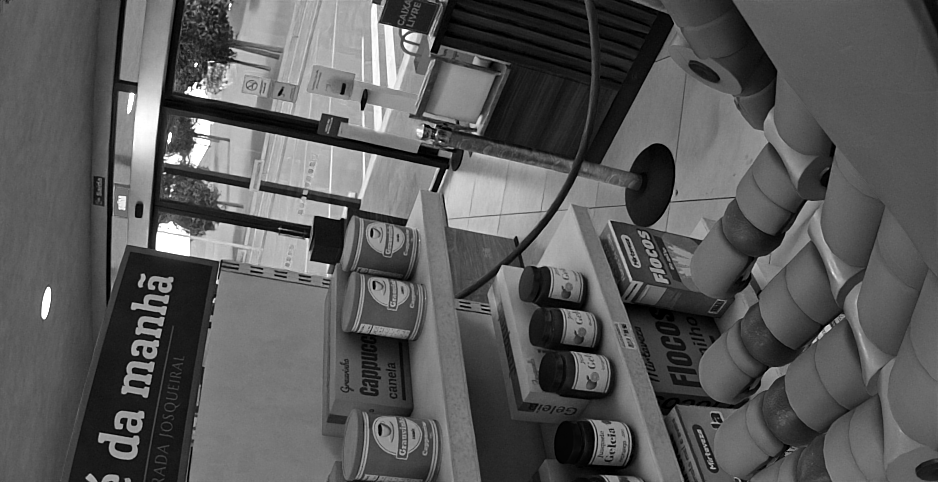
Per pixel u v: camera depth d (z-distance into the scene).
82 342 6.103
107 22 4.585
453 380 1.059
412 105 5.125
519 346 1.260
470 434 0.995
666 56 2.835
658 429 1.059
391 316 1.176
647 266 1.331
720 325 1.381
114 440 1.082
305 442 1.204
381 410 1.157
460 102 2.999
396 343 1.254
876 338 0.096
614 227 1.390
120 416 1.117
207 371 1.241
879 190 0.050
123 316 1.265
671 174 2.652
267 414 1.220
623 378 1.140
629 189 2.896
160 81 4.804
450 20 2.700
